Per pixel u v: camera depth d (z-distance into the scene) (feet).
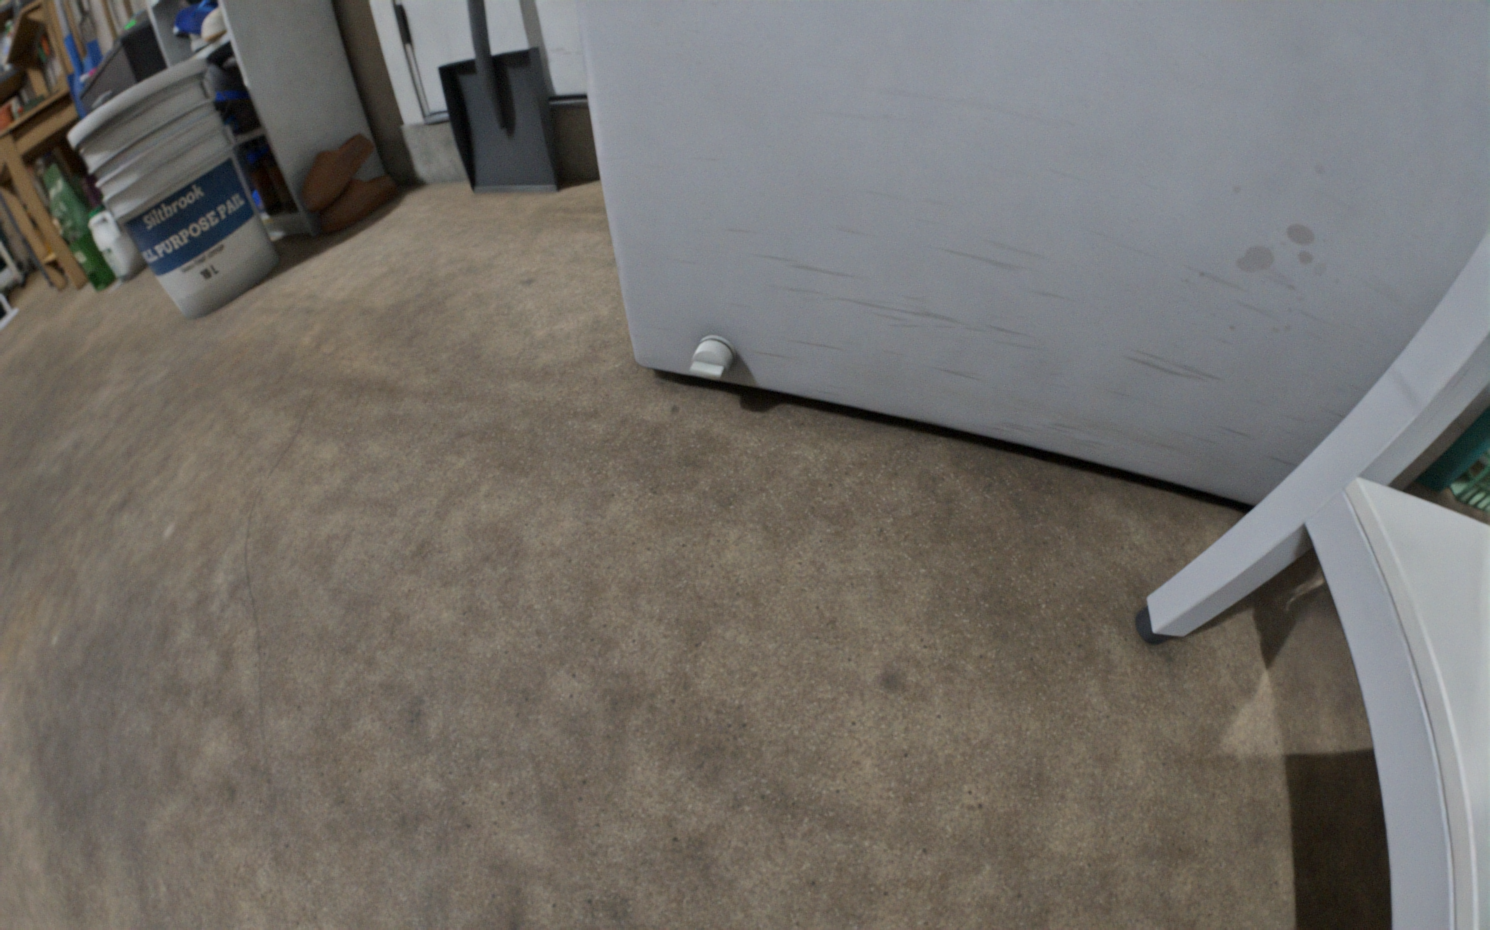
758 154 1.025
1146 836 0.844
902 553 1.329
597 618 1.185
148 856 0.572
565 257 2.339
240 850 0.686
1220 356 1.038
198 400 1.690
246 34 1.642
